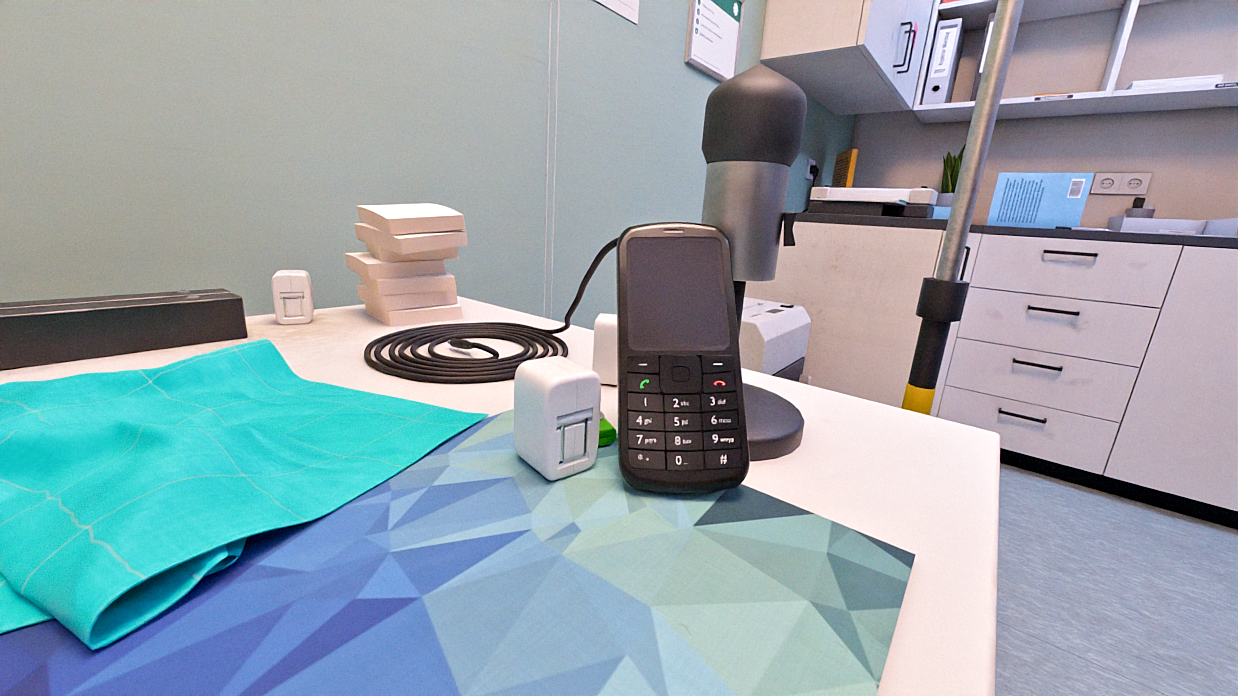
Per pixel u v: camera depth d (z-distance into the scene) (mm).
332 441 242
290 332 432
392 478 209
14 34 434
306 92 615
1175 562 1358
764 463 249
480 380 335
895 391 1463
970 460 266
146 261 531
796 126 236
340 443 240
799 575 166
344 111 653
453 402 301
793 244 257
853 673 131
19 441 186
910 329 1411
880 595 159
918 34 1885
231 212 580
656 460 206
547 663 128
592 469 226
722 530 188
